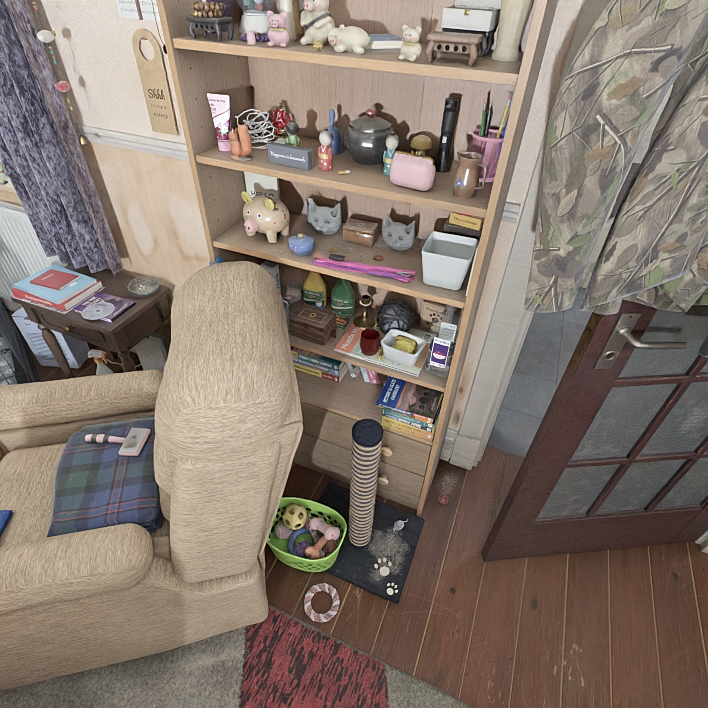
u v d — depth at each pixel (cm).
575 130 61.5
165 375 93.1
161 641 128.0
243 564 116.3
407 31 84.5
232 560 113.4
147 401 140.5
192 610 121.7
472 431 181.2
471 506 182.0
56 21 145.1
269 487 98.9
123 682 134.4
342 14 110.1
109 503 117.7
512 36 87.9
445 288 116.8
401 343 136.3
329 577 159.4
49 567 97.1
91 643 118.1
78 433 135.1
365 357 139.9
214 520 100.0
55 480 123.3
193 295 107.9
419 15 104.3
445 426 162.5
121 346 181.4
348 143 111.9
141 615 115.1
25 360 229.8
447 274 113.0
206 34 103.6
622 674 140.4
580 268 75.3
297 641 143.6
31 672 122.3
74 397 136.1
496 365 157.0
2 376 226.4
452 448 195.1
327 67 118.7
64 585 97.1
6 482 129.1
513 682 137.9
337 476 188.1
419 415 142.9
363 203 138.2
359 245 133.3
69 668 126.1
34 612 102.5
